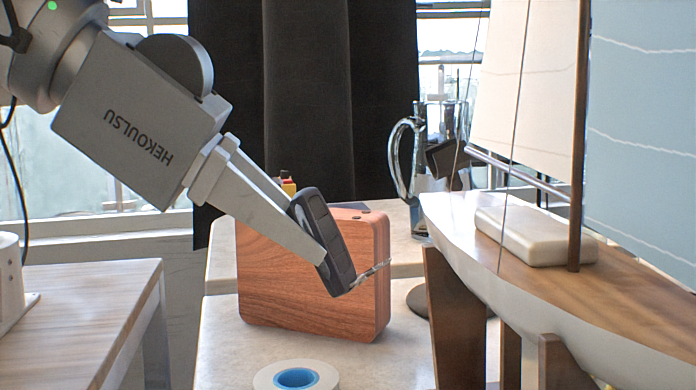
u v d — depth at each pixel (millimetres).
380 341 737
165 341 935
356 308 731
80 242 1914
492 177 2214
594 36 384
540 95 464
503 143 526
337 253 445
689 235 310
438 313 544
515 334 559
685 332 313
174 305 1990
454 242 489
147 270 880
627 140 363
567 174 423
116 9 1937
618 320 333
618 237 367
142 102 386
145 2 1940
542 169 457
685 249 313
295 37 1656
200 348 734
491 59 549
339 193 1722
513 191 2224
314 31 1657
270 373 622
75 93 383
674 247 321
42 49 382
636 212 352
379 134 1916
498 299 418
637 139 354
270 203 414
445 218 562
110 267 899
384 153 1920
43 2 383
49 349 640
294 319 769
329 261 433
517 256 447
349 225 720
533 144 473
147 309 825
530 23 485
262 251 775
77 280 848
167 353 947
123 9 1940
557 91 440
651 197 340
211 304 869
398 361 686
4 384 571
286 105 1682
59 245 1905
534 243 426
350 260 458
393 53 1880
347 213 752
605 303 358
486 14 2127
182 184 397
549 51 453
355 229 717
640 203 349
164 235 1956
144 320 805
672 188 324
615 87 372
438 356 549
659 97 337
